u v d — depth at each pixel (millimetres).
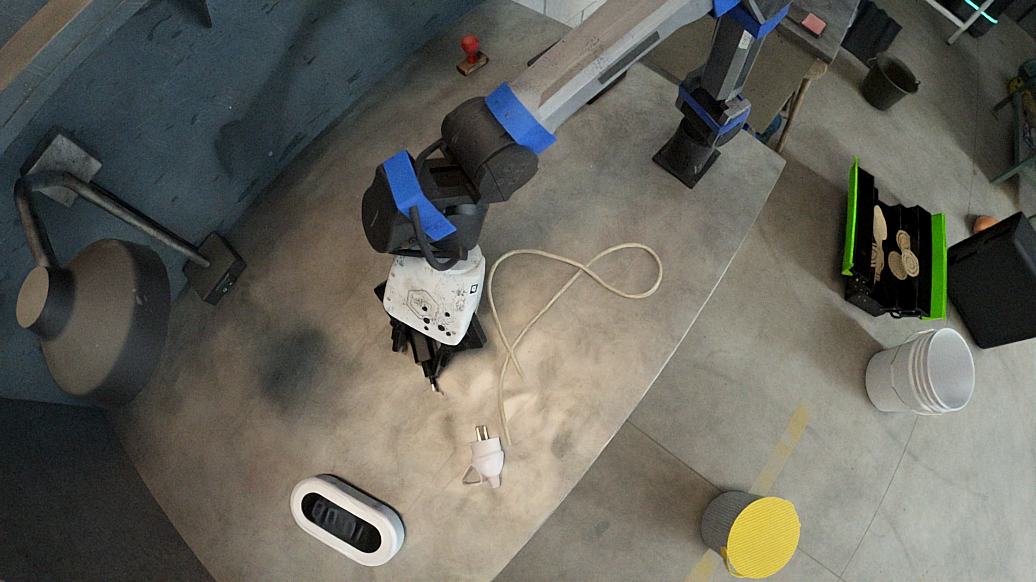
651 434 1378
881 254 1440
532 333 569
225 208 587
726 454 1349
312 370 555
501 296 583
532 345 564
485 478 502
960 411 1339
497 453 491
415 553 486
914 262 1318
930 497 1240
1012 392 1345
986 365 1393
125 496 438
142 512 444
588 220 614
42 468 336
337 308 580
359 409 540
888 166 1706
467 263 425
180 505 491
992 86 1990
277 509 497
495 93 315
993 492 1212
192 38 368
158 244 503
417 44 713
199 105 437
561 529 1292
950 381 1139
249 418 534
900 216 1439
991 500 1202
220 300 585
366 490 509
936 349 1204
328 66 585
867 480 1287
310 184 640
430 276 425
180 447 517
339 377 552
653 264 594
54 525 297
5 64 185
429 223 342
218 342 566
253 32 434
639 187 630
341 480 512
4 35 192
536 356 560
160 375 549
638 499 1316
